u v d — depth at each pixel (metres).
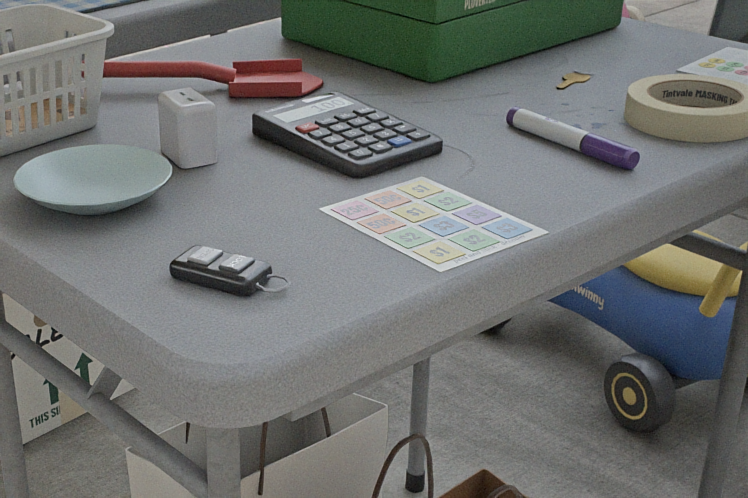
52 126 1.050
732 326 1.259
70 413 1.983
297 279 0.809
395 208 0.905
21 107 1.112
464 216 0.886
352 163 0.956
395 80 1.178
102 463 1.880
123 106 1.137
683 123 1.001
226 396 0.713
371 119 1.031
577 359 2.104
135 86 1.190
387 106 1.111
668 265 1.844
